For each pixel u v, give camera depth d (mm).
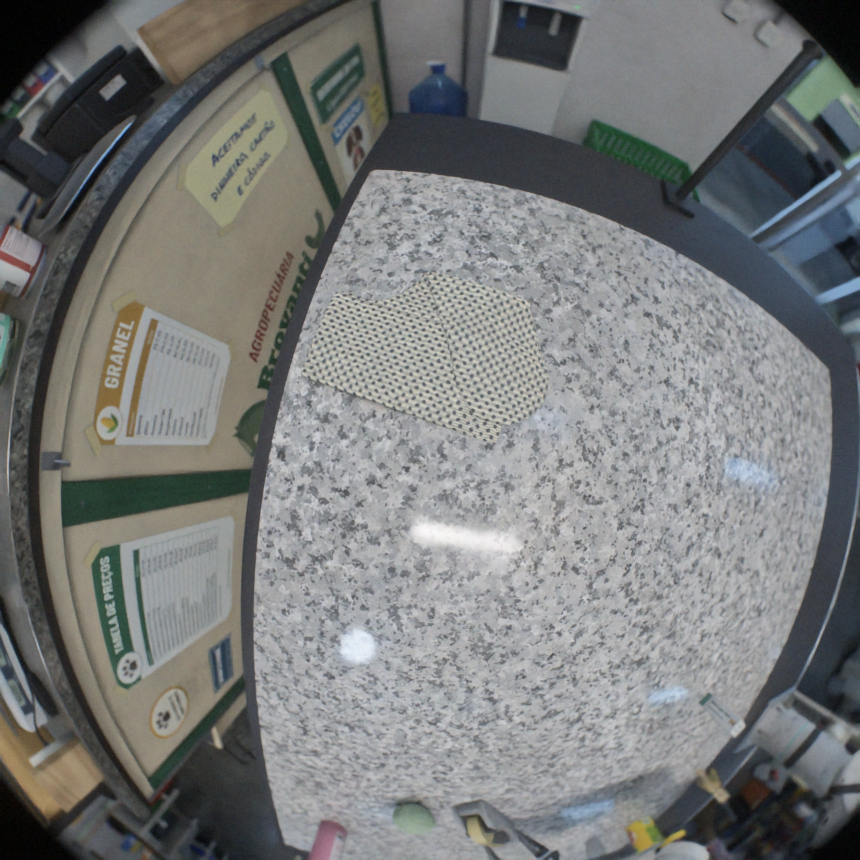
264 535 292
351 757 281
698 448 300
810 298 319
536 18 315
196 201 298
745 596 293
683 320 305
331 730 283
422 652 289
